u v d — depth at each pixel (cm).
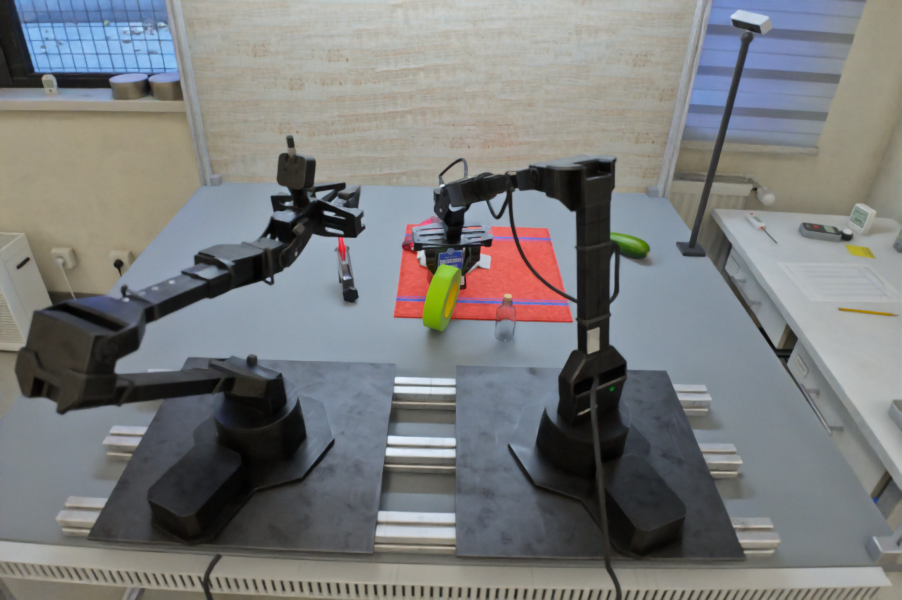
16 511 84.3
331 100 171.4
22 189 240.1
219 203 173.0
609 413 86.9
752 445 98.8
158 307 63.4
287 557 80.4
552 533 79.2
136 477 85.0
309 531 78.6
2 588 94.1
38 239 253.2
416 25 159.8
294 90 170.0
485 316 127.9
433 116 173.6
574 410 82.8
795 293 160.5
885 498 118.6
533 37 160.9
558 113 172.3
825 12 187.3
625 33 159.8
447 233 111.8
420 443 92.9
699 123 206.9
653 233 162.9
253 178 185.1
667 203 179.7
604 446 83.1
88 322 58.0
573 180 73.8
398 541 79.7
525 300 133.3
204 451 82.7
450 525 81.4
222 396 88.0
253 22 159.8
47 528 82.3
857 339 143.4
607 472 81.3
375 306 130.9
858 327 147.7
